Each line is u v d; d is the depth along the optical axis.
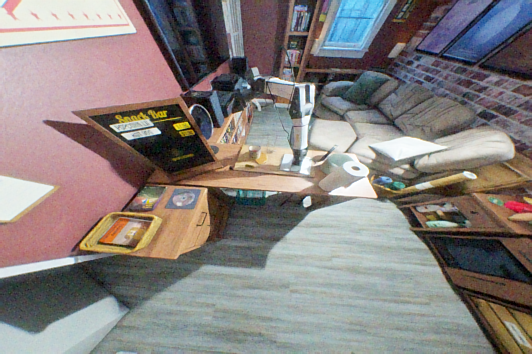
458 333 0.875
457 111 1.211
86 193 0.472
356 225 1.318
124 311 0.877
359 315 0.917
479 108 1.235
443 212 1.290
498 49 1.172
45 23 0.330
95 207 0.503
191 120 0.509
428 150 1.081
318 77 2.559
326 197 1.040
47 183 0.384
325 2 1.633
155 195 0.635
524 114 1.011
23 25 0.302
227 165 0.792
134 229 0.514
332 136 1.598
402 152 1.135
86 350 0.743
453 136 1.106
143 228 0.518
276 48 2.194
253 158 0.785
